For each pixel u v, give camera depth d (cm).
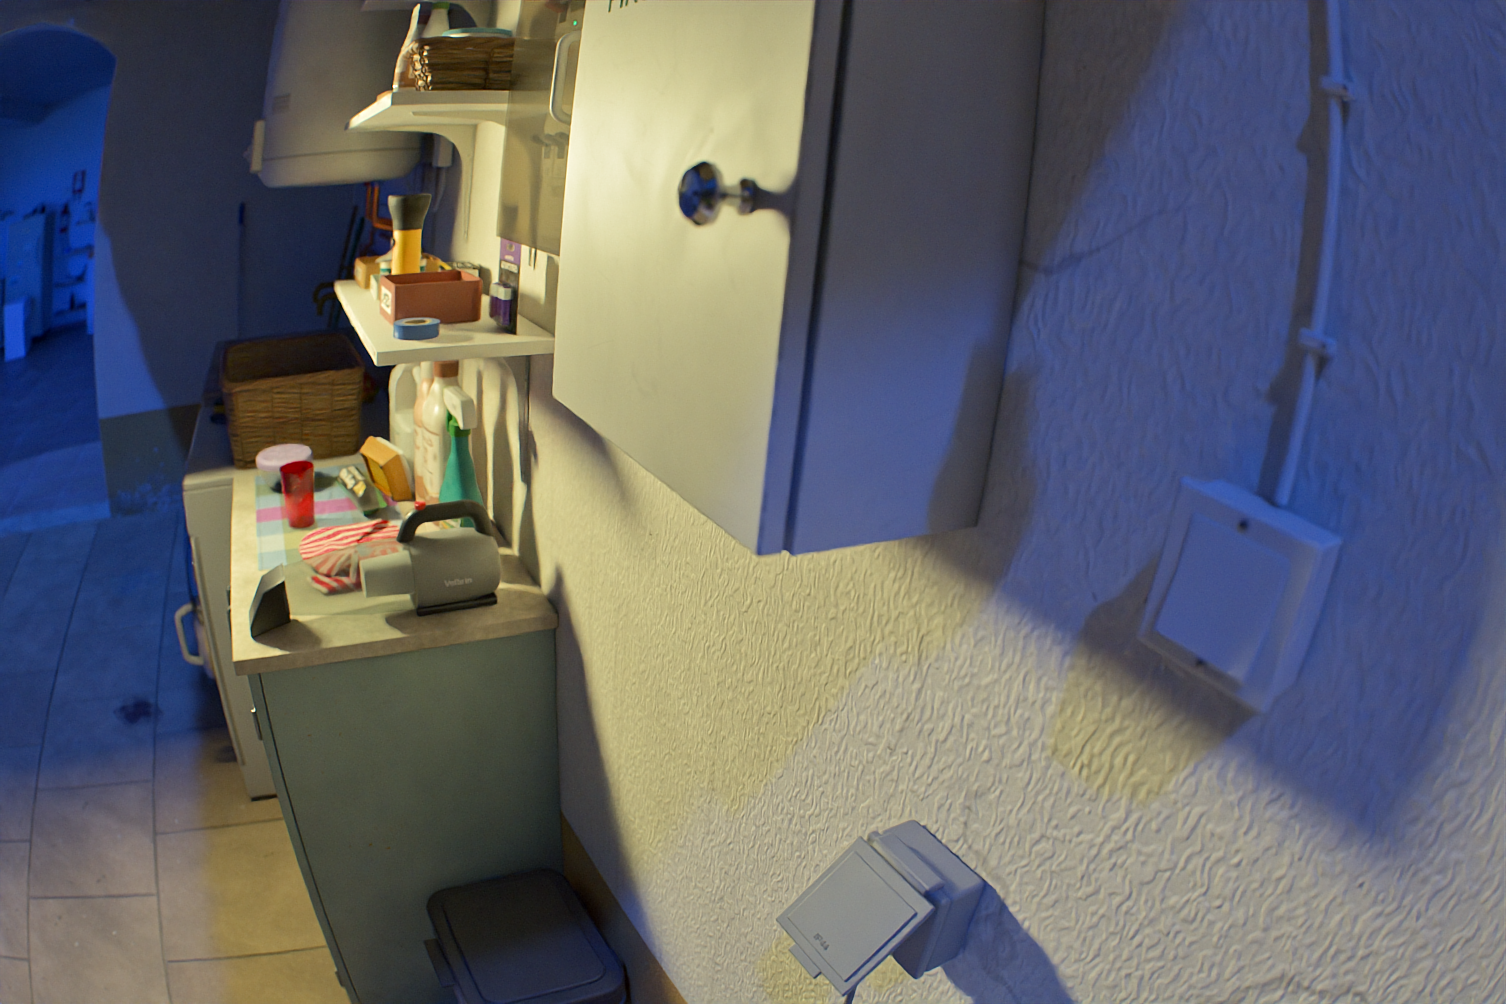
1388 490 29.9
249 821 180.7
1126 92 38.2
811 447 44.3
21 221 602.9
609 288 57.8
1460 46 20.1
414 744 121.3
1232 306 35.9
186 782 186.5
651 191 51.0
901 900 53.5
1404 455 28.9
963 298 45.7
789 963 79.9
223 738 207.1
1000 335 48.1
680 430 51.0
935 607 57.2
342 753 115.4
